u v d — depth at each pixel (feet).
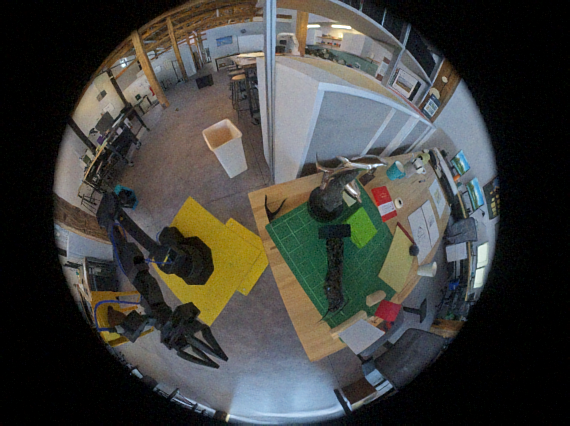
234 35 7.607
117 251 0.397
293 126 1.430
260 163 4.723
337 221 1.419
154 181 4.509
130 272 0.386
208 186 4.365
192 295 1.202
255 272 3.340
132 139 4.624
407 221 1.409
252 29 7.159
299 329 0.962
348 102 0.886
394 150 2.203
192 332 0.323
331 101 0.867
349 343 0.596
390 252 1.225
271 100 1.605
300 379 1.497
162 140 5.693
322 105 0.903
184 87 11.003
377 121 1.186
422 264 1.098
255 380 1.468
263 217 1.441
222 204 4.118
